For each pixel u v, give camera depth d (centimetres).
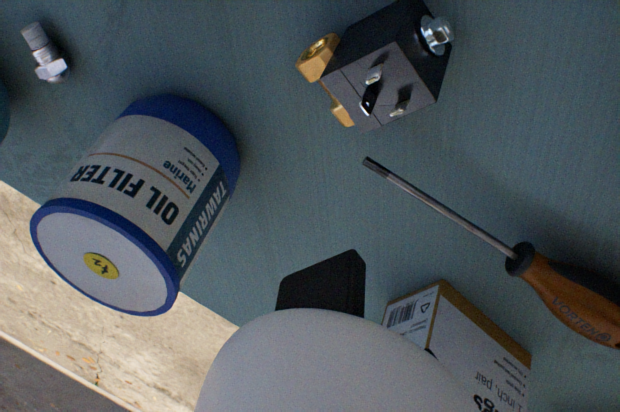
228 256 41.4
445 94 27.1
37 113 36.9
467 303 36.6
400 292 38.4
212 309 47.3
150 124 29.3
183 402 282.6
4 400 392.2
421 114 28.3
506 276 34.3
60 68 31.7
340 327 9.8
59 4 30.1
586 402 40.9
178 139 29.2
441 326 34.2
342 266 12.7
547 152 27.5
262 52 28.5
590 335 30.7
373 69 22.1
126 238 25.7
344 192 33.5
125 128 29.2
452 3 23.9
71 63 32.9
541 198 29.5
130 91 33.0
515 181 29.3
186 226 28.1
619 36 22.6
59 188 27.2
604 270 31.6
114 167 27.2
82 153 38.3
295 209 35.8
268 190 35.4
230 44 28.7
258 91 30.3
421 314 35.4
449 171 30.2
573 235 30.6
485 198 30.7
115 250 26.7
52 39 32.0
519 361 37.7
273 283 42.1
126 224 25.6
